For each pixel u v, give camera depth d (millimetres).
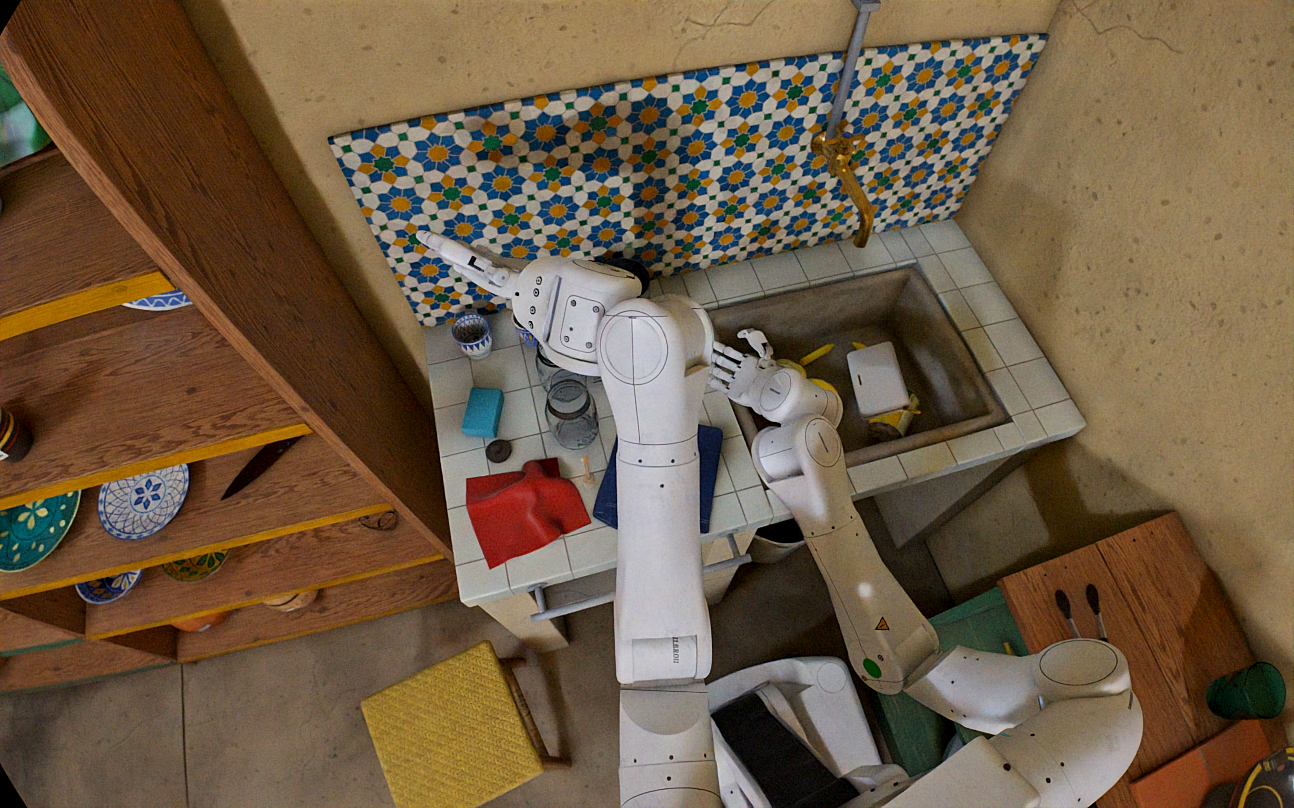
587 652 1756
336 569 1396
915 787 473
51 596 1222
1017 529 1472
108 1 485
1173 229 909
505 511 1073
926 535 1845
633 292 584
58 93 408
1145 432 1053
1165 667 889
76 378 867
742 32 904
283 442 1164
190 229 599
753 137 1067
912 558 1899
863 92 1043
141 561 1054
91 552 1055
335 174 915
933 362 1346
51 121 410
